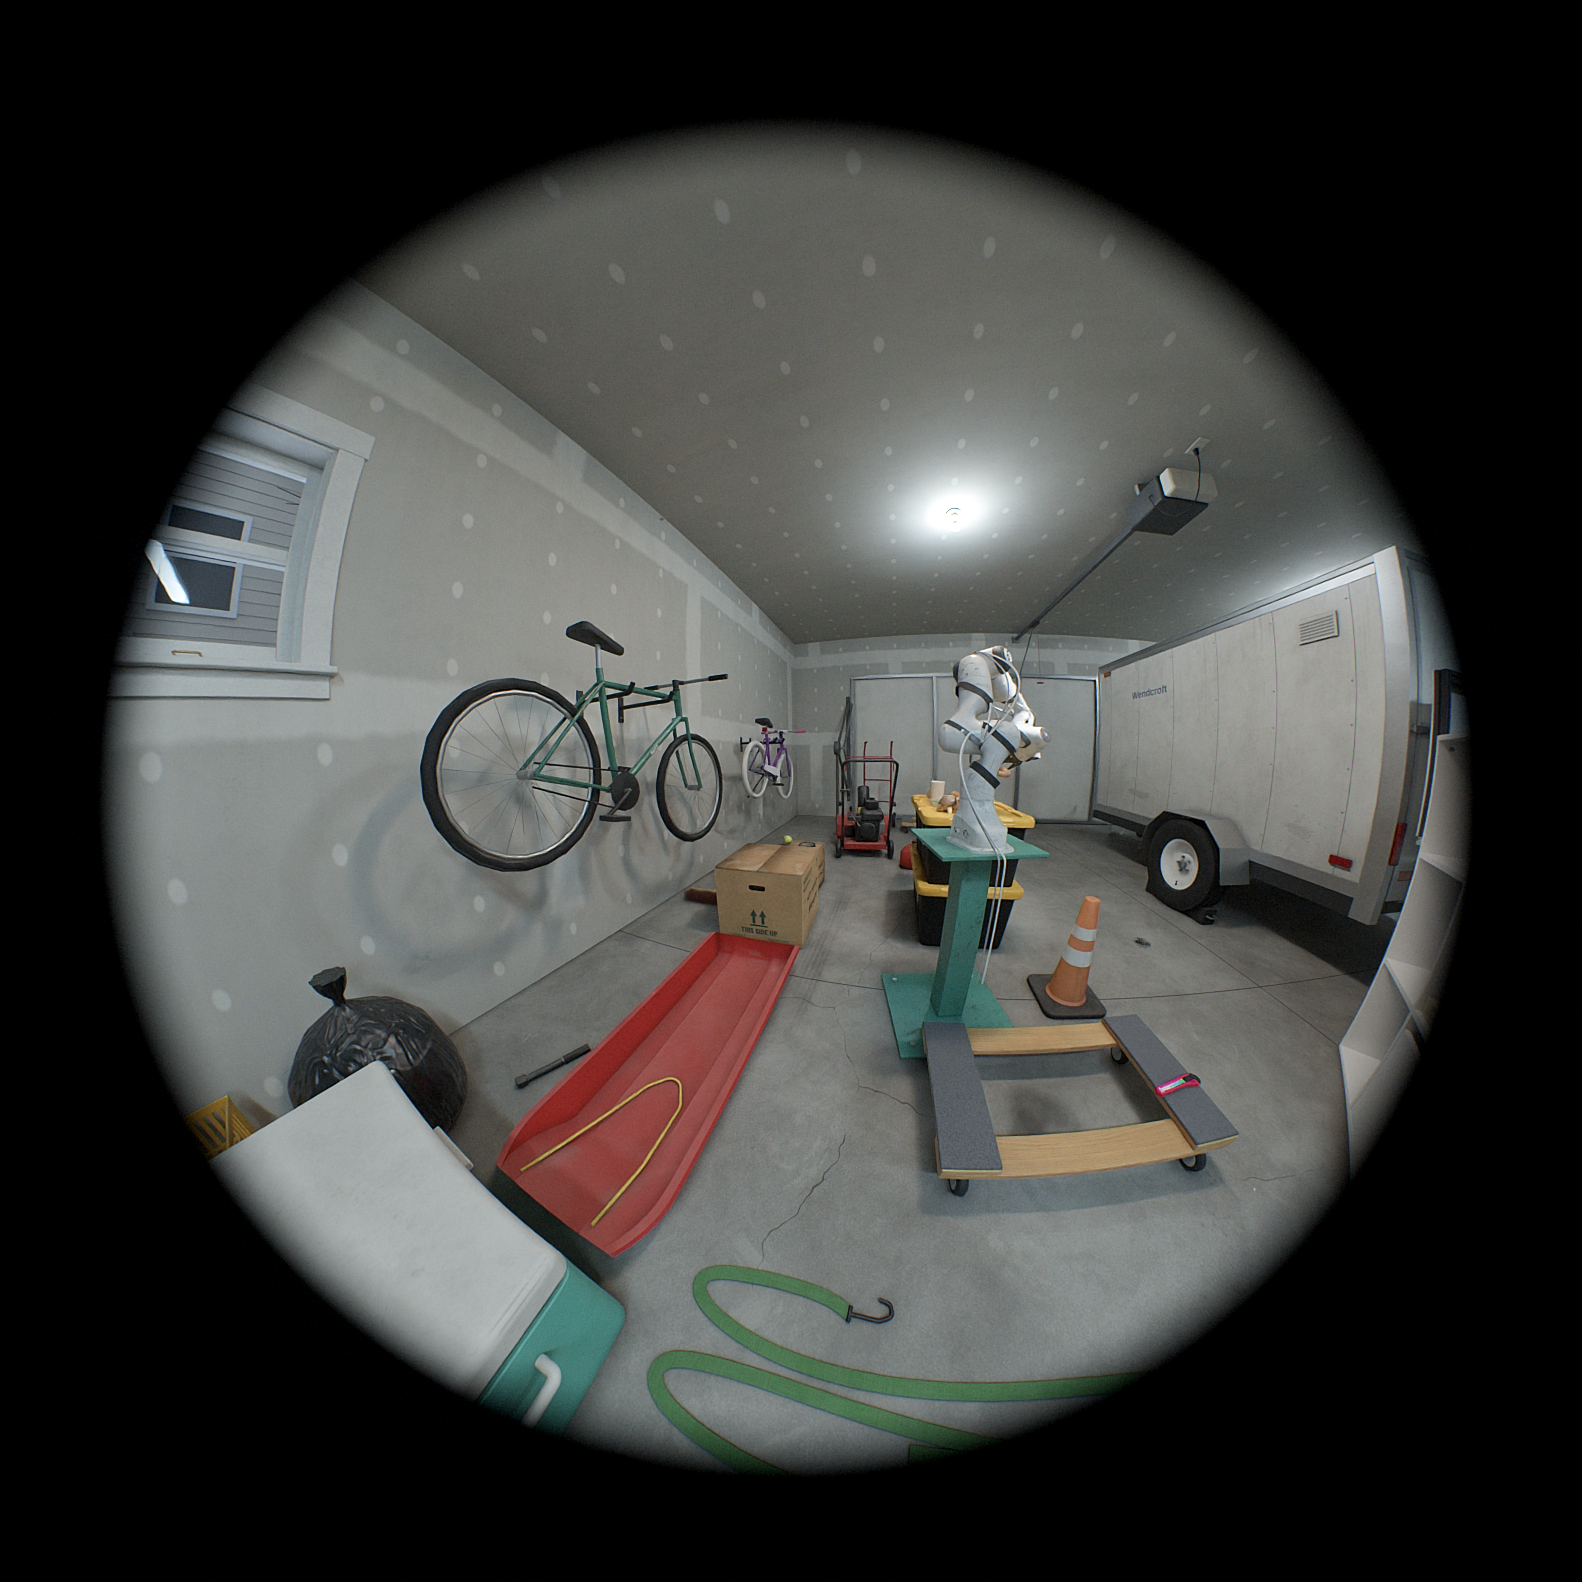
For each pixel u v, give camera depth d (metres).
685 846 2.317
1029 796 3.967
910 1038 0.920
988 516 1.667
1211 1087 0.416
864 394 0.931
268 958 0.319
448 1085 0.471
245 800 0.307
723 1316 0.231
